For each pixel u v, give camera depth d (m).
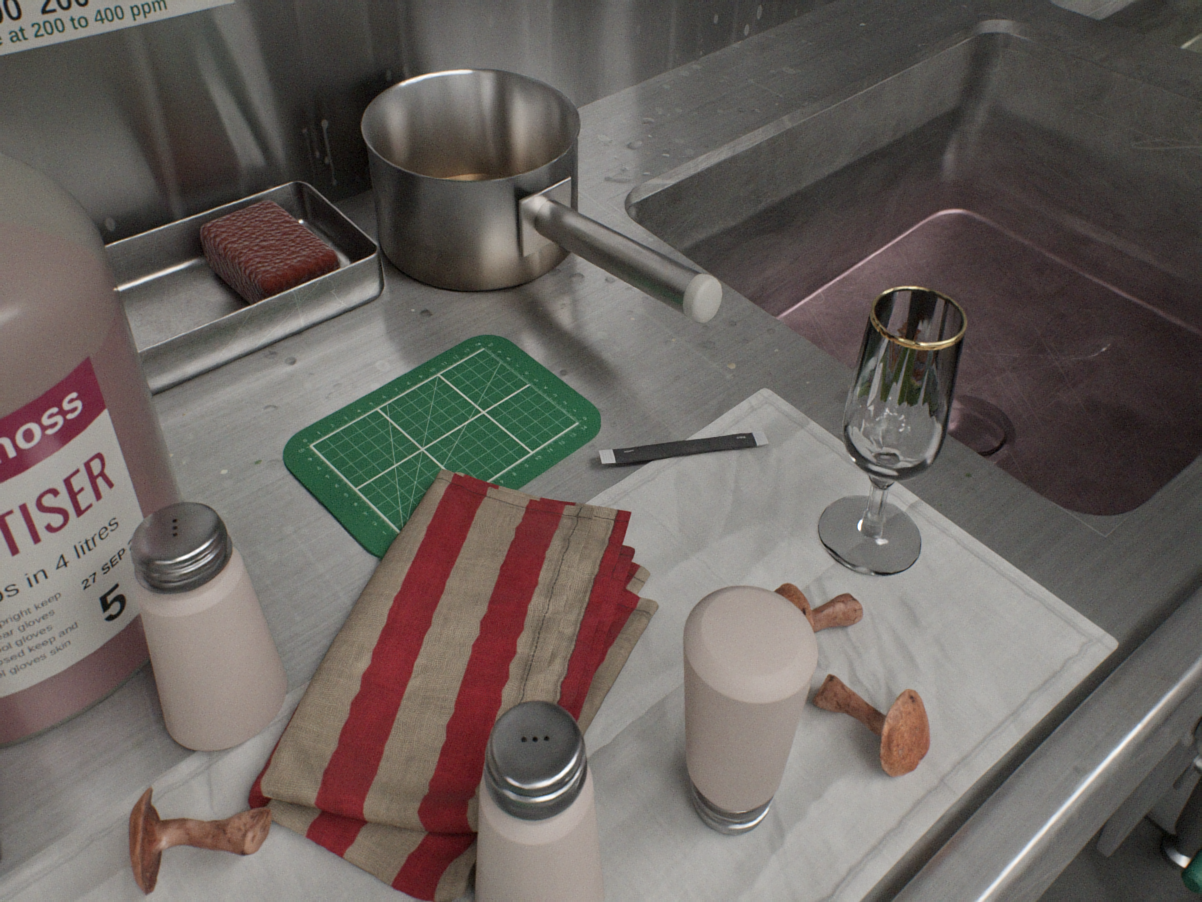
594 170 0.964
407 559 0.619
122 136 0.780
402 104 0.880
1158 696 0.560
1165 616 0.625
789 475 0.695
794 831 0.525
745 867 0.512
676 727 0.562
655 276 0.733
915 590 0.631
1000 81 1.228
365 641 0.578
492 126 0.922
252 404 0.733
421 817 0.506
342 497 0.670
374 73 0.884
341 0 0.839
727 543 0.652
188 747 0.542
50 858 0.513
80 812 0.529
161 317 0.793
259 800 0.523
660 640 0.600
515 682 0.567
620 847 0.516
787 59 1.127
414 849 0.509
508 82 0.896
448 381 0.751
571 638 0.590
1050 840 0.508
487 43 0.942
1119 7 1.385
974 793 0.544
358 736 0.543
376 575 0.612
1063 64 1.173
